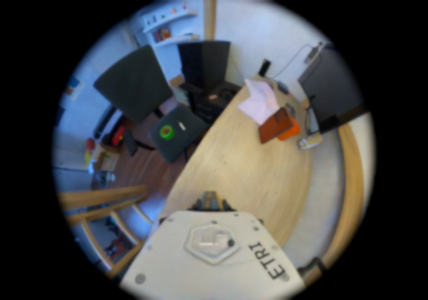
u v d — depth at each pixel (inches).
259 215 8.79
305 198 9.24
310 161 11.32
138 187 28.29
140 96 13.16
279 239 7.27
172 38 11.01
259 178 10.13
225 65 19.54
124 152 37.89
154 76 12.04
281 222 8.29
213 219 2.43
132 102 12.26
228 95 22.62
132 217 27.87
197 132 23.56
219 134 11.39
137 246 8.04
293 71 11.50
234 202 9.27
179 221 2.12
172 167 37.97
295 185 9.94
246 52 14.95
